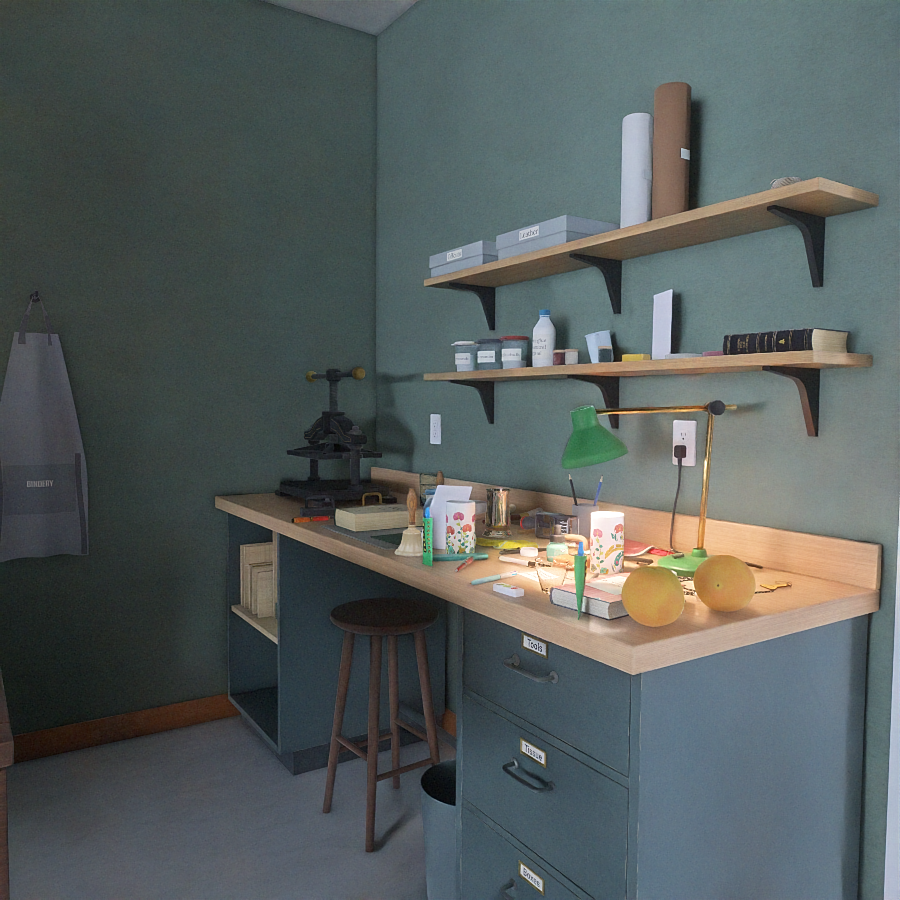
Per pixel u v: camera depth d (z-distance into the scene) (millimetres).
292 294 3134
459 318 2799
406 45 3076
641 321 2061
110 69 2723
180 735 2900
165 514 2902
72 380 2706
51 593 2703
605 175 2162
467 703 1598
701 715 1272
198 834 2234
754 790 1363
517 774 1459
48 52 2616
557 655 1354
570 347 2300
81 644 2764
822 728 1473
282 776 2587
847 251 1584
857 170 1563
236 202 2991
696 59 1891
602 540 1632
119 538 2817
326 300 3217
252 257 3036
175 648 2947
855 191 1480
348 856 2131
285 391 3138
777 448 1729
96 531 2773
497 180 2587
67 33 2644
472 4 2686
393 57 3167
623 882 1230
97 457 2763
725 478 1848
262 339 3075
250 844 2185
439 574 1628
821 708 1468
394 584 2757
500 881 1513
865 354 1530
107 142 2730
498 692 1505
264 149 3041
